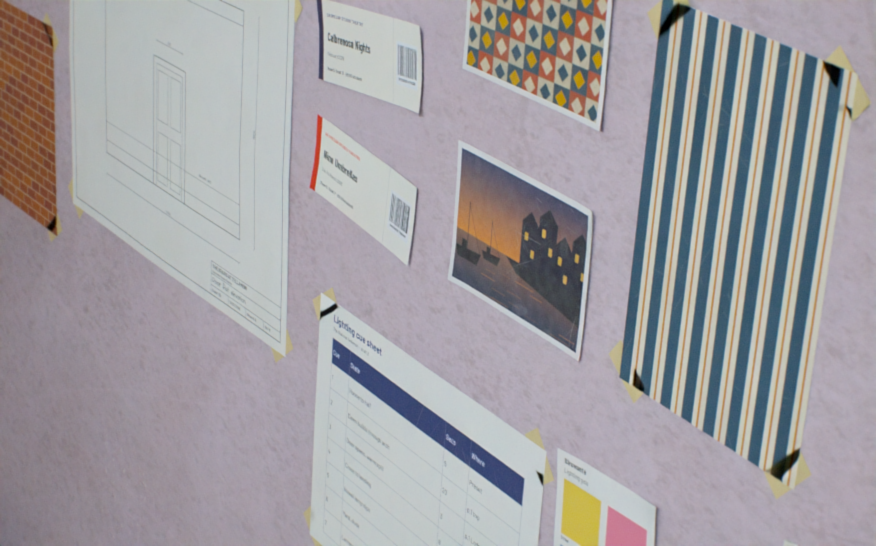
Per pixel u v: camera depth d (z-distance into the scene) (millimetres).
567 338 1282
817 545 1117
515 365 1342
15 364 2144
